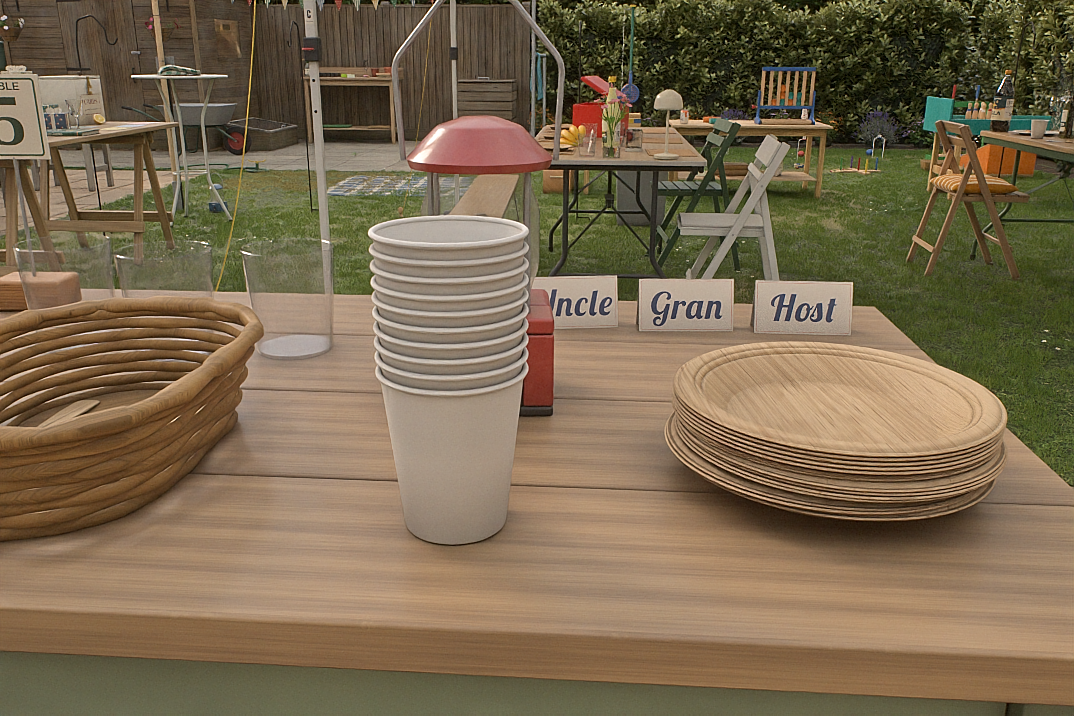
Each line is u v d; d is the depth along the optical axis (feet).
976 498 1.631
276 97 41.986
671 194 16.260
